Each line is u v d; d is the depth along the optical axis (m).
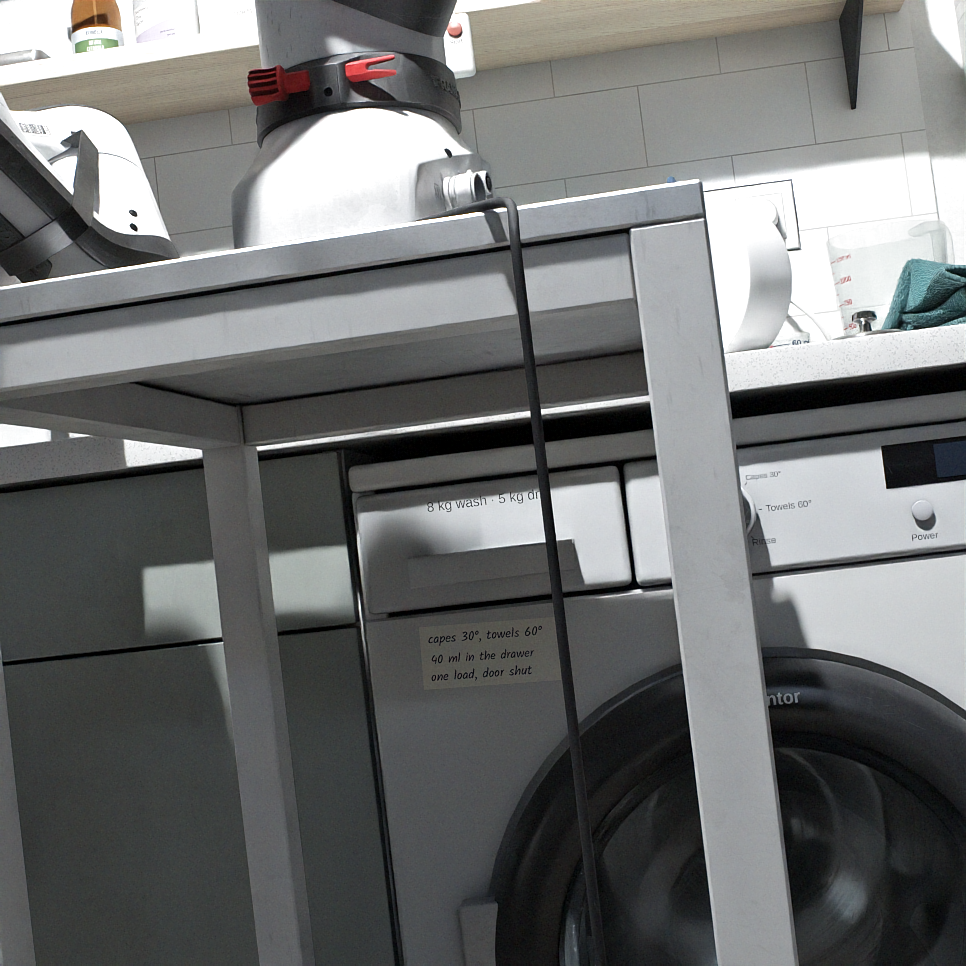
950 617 1.138
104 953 1.206
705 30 1.726
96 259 0.912
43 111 0.991
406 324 0.633
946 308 1.183
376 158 0.753
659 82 1.759
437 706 1.176
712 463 0.609
